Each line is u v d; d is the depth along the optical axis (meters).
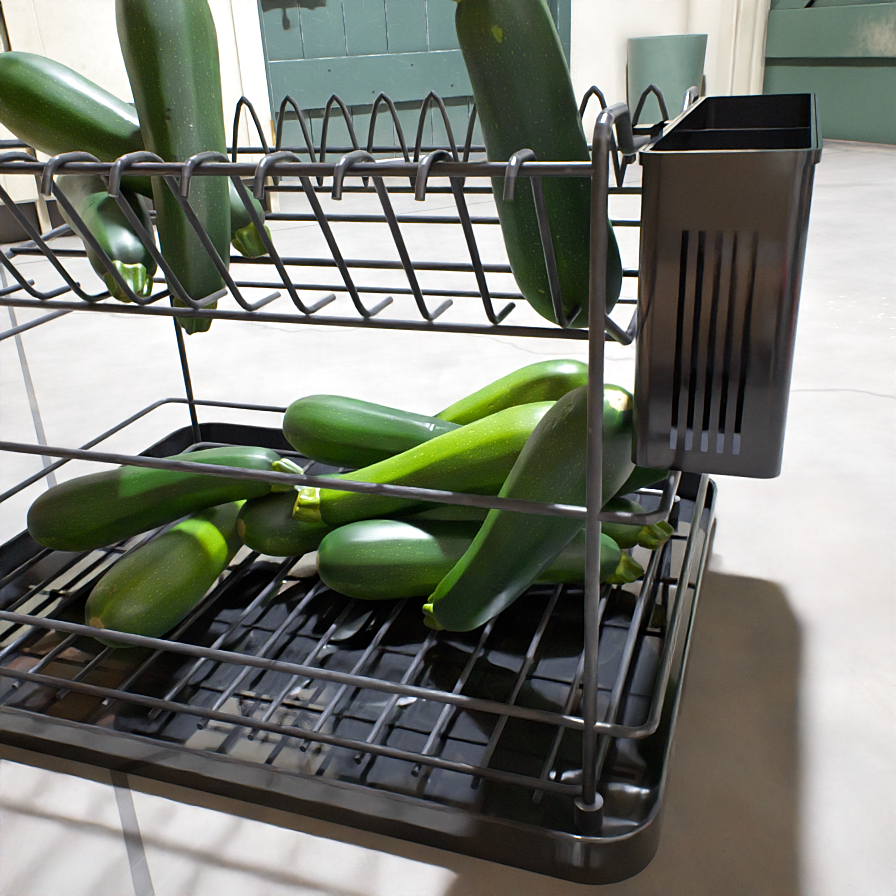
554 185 0.378
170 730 0.506
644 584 0.577
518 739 0.486
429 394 0.957
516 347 1.082
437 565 0.561
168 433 0.895
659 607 0.588
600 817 0.426
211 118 0.492
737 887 0.402
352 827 0.442
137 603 0.524
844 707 0.501
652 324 0.369
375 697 0.522
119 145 0.530
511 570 0.481
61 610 0.596
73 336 1.209
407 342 1.119
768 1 2.612
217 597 0.600
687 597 0.597
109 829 0.449
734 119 0.551
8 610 0.595
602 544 0.573
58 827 0.452
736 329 0.359
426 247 1.599
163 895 0.413
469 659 0.525
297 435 0.660
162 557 0.551
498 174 0.322
